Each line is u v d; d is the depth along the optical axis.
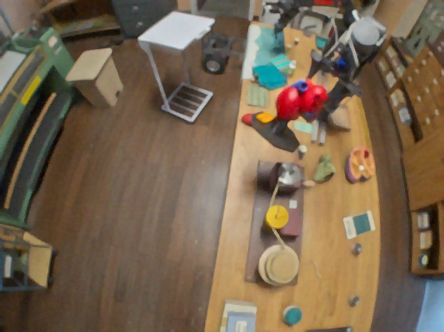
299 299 0.592
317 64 0.433
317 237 0.682
